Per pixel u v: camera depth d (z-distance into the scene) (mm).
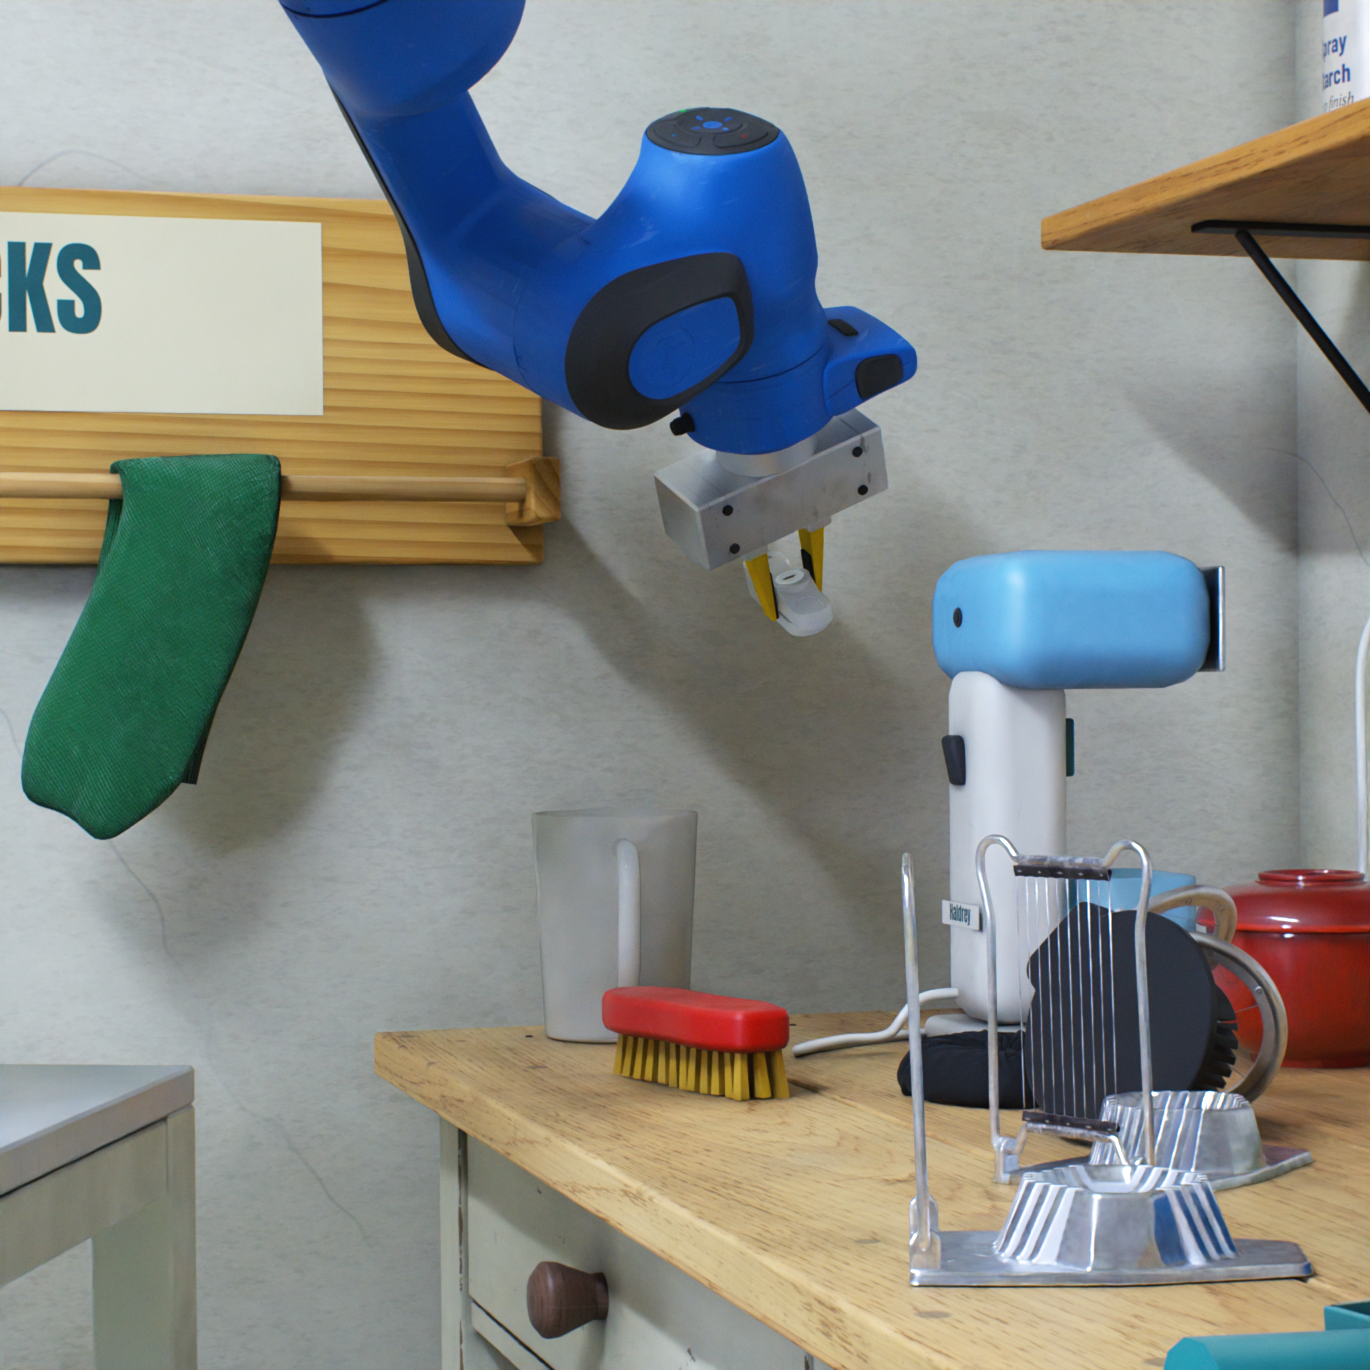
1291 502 1945
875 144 1863
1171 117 1919
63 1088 1189
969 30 1880
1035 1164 1170
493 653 1796
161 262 1720
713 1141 1264
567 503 1809
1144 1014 1100
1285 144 1494
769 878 1847
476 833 1794
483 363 1623
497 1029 1681
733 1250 1042
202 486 1659
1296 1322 899
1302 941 1461
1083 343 1903
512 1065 1522
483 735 1795
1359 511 1871
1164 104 1918
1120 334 1910
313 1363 1769
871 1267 990
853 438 1690
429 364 1765
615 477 1817
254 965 1757
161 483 1657
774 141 1564
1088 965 1262
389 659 1779
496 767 1797
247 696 1755
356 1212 1775
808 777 1853
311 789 1766
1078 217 1732
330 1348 1772
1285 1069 1481
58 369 1704
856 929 1863
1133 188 1662
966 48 1879
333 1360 1772
